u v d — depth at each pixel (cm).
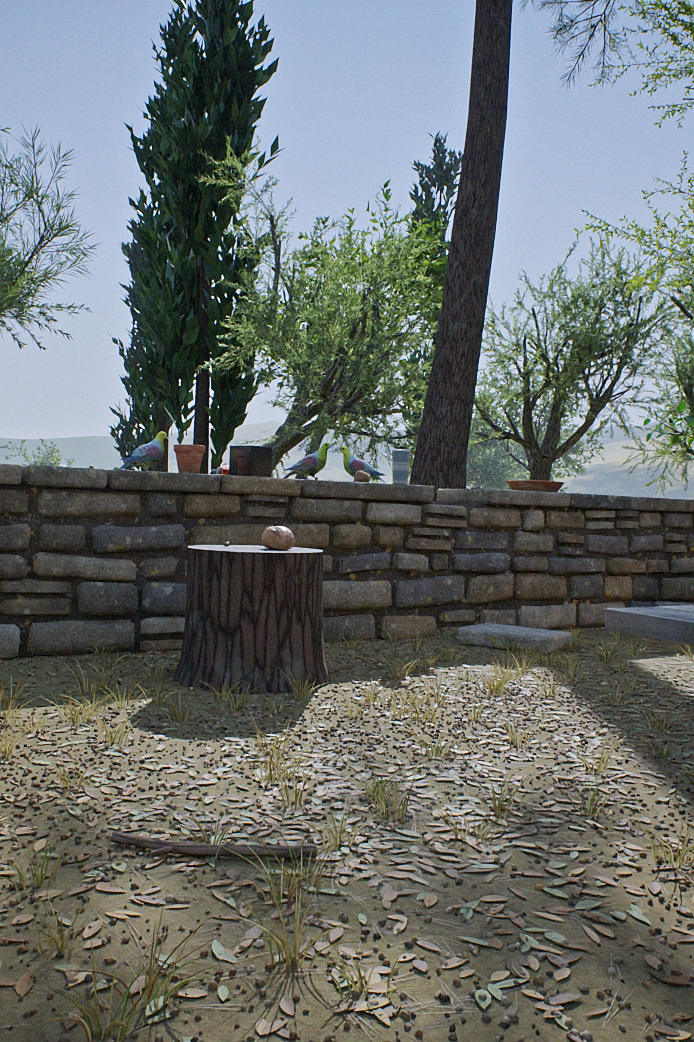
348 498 437.6
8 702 271.5
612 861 162.3
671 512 529.9
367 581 426.2
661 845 167.1
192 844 158.9
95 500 357.8
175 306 1781.6
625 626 163.4
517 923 137.3
